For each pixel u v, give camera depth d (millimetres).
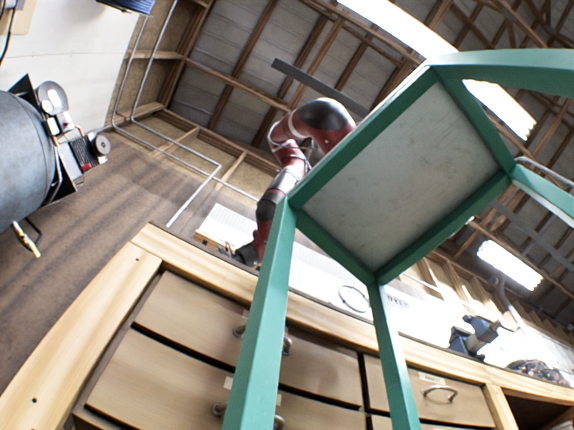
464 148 595
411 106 566
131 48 2043
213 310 587
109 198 1557
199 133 3233
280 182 1065
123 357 402
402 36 2064
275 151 1252
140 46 2152
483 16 3564
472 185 631
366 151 613
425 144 598
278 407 470
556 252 2458
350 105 2004
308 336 659
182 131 3204
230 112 3681
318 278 1959
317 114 848
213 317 572
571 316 4900
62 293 963
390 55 3439
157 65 2639
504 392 820
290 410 475
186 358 465
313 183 614
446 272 3723
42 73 1162
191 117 3586
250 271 717
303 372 564
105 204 1501
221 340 536
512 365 1257
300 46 3403
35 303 855
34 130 764
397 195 653
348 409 530
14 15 748
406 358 721
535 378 945
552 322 4428
